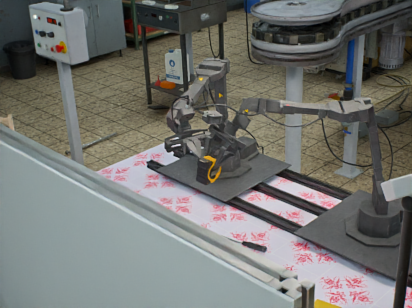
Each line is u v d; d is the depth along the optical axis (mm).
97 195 908
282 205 2222
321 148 4407
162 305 879
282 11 3111
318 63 3077
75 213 978
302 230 2002
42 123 5067
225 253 761
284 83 5694
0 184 1165
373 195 1961
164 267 839
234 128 1825
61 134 4842
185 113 1878
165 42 7158
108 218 906
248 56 6513
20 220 1154
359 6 3460
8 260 1276
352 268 1868
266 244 2003
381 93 5351
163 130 4825
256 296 714
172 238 800
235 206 2212
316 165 4170
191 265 790
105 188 945
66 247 1047
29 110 5350
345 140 3952
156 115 5116
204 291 789
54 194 1010
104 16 6366
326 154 4315
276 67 6134
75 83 5957
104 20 6380
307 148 4417
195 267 785
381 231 1918
